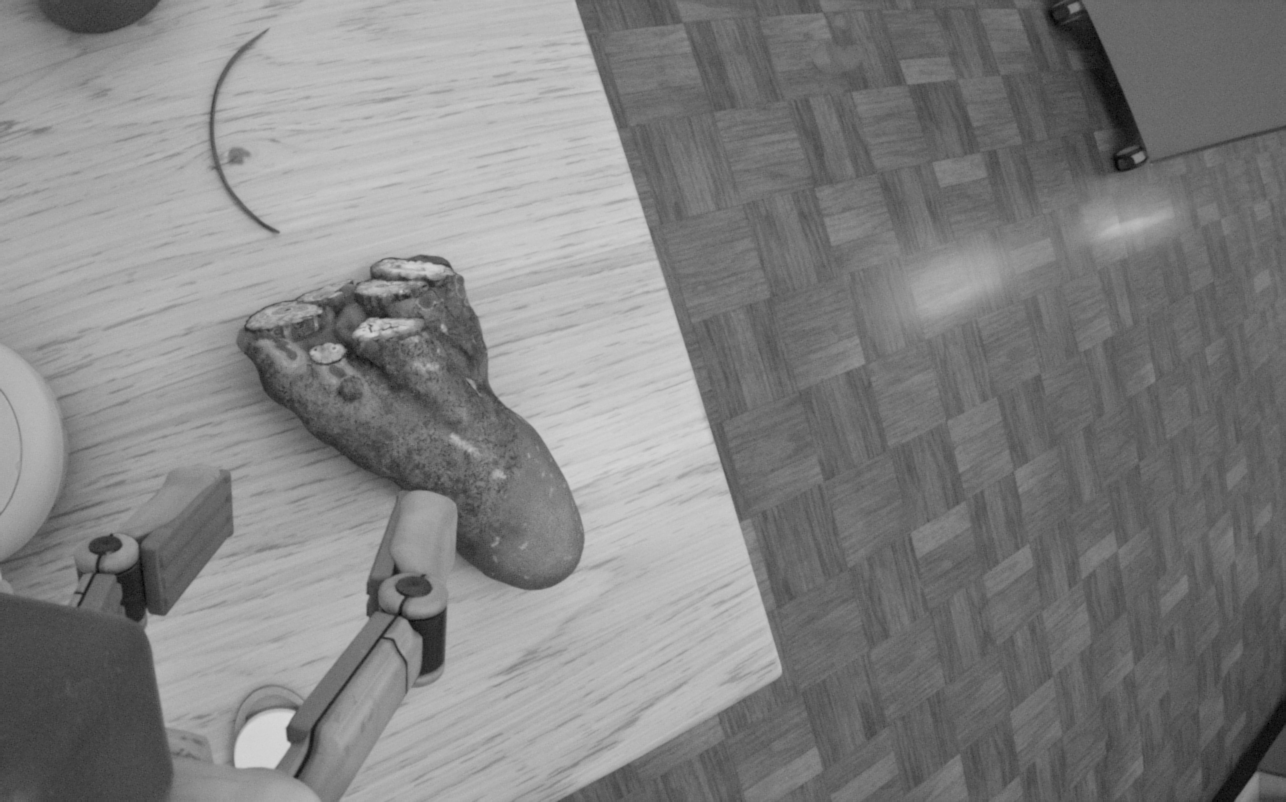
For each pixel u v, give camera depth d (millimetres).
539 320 304
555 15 309
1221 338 1952
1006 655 1504
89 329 234
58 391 230
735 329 1239
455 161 291
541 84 306
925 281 1421
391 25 280
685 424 330
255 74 258
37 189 225
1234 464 1972
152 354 244
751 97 1265
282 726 252
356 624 272
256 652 256
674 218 1197
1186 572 1834
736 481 1233
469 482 245
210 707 249
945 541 1428
